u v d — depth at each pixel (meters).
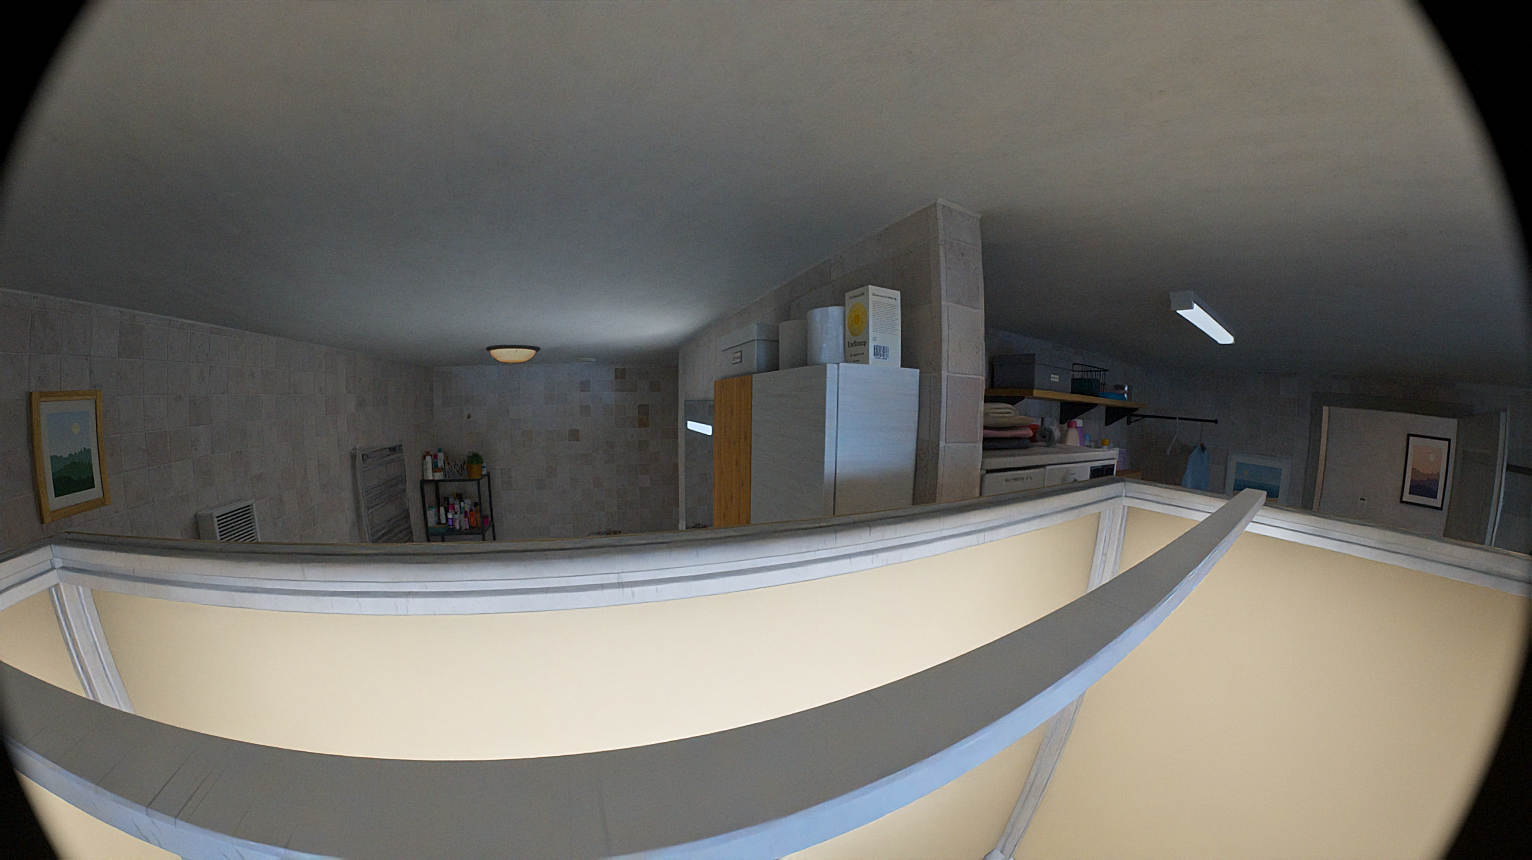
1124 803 0.484
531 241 0.750
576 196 0.583
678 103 0.377
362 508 1.861
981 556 0.485
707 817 0.075
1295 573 0.305
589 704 0.330
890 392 0.632
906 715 0.109
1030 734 0.630
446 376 3.167
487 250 0.763
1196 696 0.420
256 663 0.208
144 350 0.483
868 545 0.376
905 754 0.093
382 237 0.592
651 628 0.344
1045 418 1.511
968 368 0.620
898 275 0.680
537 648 0.310
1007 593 0.519
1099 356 1.875
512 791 0.074
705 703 0.370
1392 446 1.096
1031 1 0.187
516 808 0.070
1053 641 0.137
